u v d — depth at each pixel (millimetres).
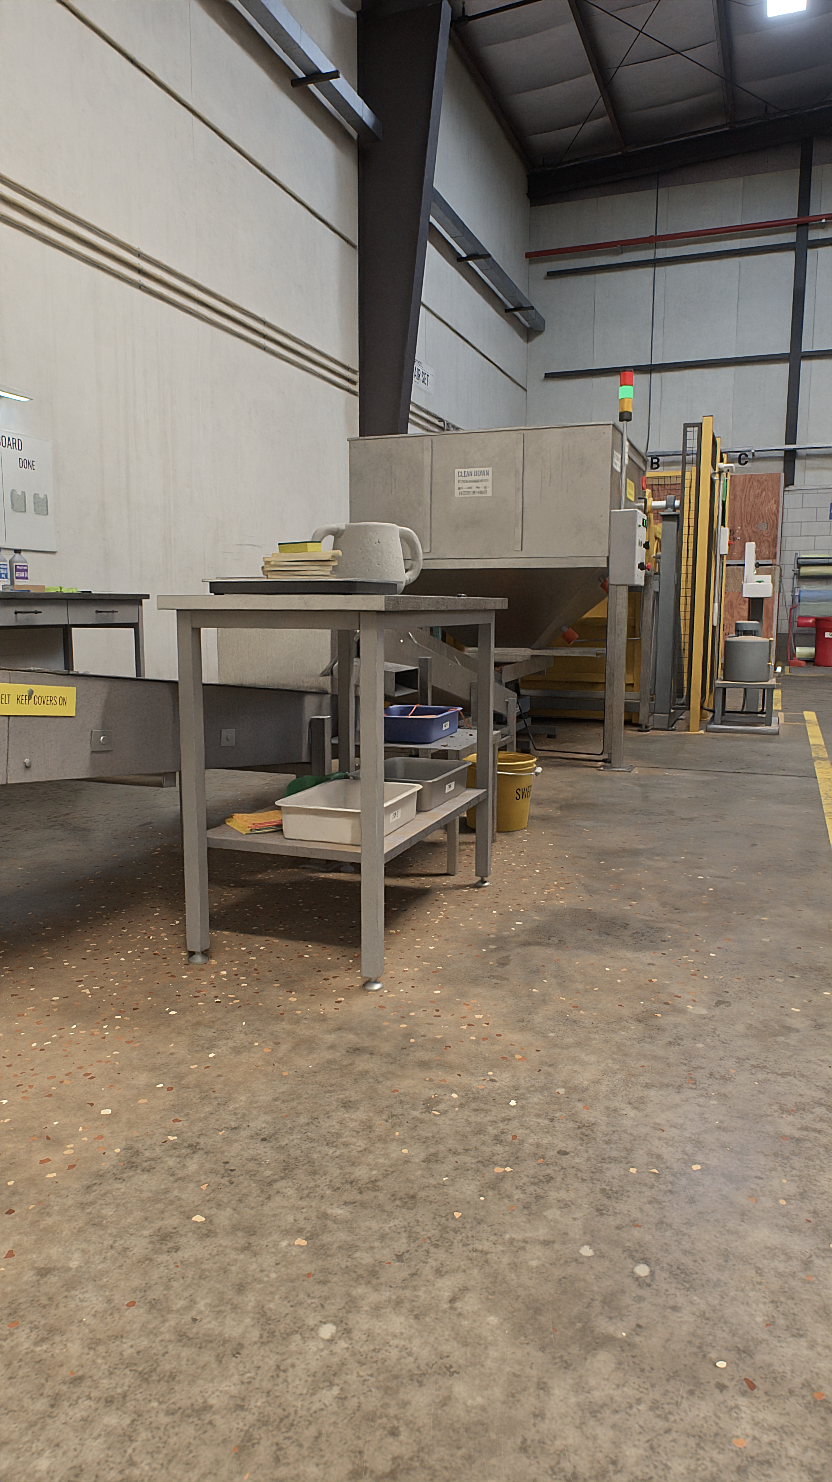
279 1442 977
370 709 2032
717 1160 1476
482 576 5405
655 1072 1754
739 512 13730
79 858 3220
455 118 11996
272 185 7958
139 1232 1304
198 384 7117
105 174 6053
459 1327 1134
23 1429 992
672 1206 1363
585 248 15021
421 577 5536
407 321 9583
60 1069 1760
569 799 4220
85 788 4443
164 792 4353
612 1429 994
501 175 13936
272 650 3271
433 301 11608
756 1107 1633
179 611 2167
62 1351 1096
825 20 11857
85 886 2901
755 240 14381
